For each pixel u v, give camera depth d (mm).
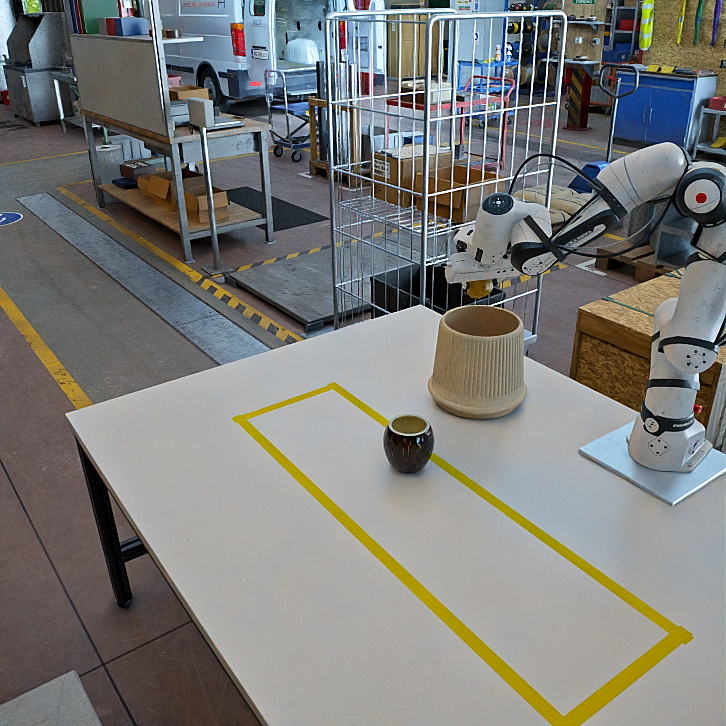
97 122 6063
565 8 9406
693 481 1688
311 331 4191
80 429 1959
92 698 2033
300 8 11990
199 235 5291
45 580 2453
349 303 4411
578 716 1159
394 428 1791
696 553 1489
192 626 2270
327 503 1663
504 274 1877
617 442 1839
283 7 12373
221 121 5159
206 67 11610
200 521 1613
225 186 7325
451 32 13069
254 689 1220
